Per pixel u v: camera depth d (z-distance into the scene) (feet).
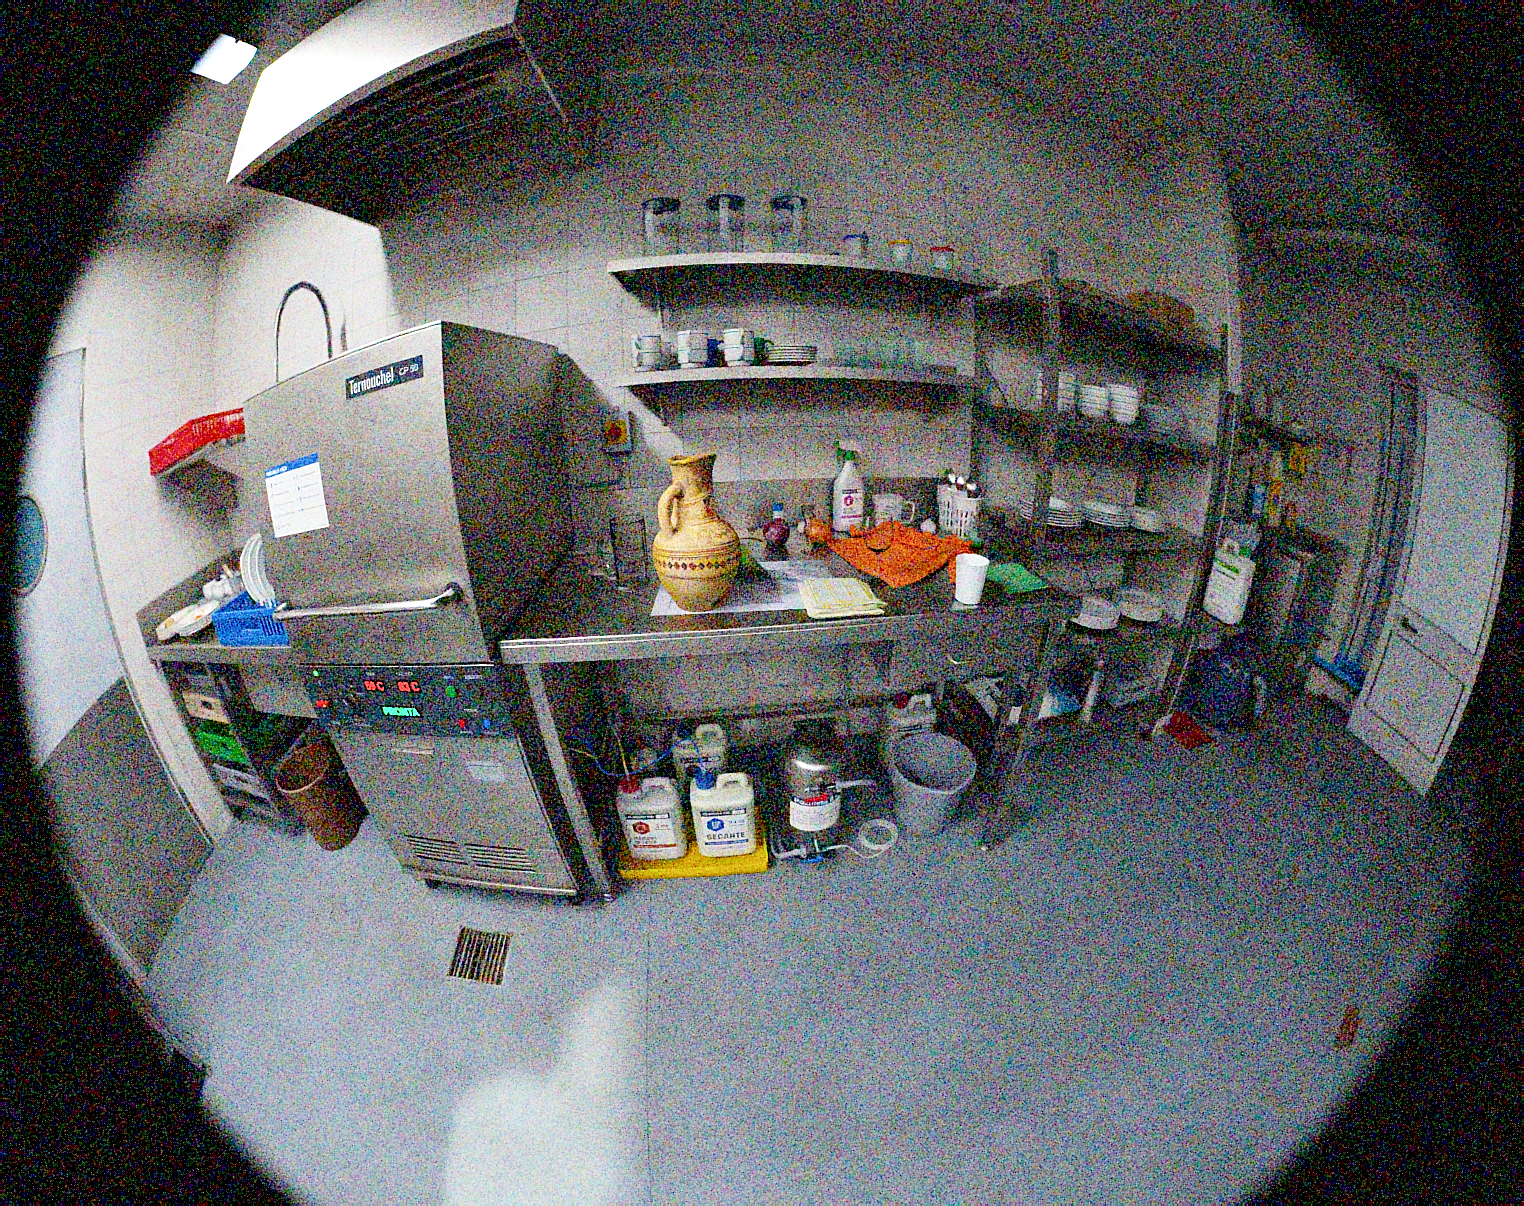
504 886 3.624
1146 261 4.594
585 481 4.956
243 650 2.566
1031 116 3.770
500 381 3.001
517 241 3.886
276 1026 1.422
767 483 5.157
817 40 3.207
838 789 4.133
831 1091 2.411
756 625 3.118
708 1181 1.672
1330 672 5.119
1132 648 6.340
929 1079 2.400
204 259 2.159
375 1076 1.644
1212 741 5.313
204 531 3.530
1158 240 4.315
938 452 5.333
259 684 2.919
